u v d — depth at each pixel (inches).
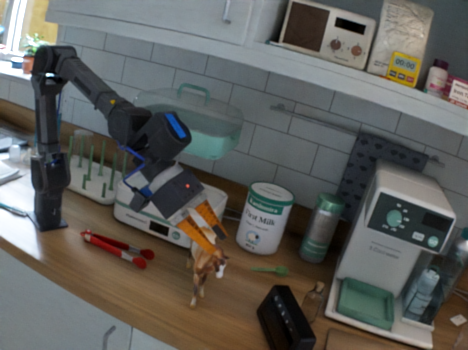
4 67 60.82
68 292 31.18
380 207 28.47
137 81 50.31
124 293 29.83
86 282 29.74
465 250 36.25
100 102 28.14
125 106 27.75
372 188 32.09
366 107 41.52
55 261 31.01
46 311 33.26
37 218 35.08
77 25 37.08
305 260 41.74
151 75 49.41
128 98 51.41
